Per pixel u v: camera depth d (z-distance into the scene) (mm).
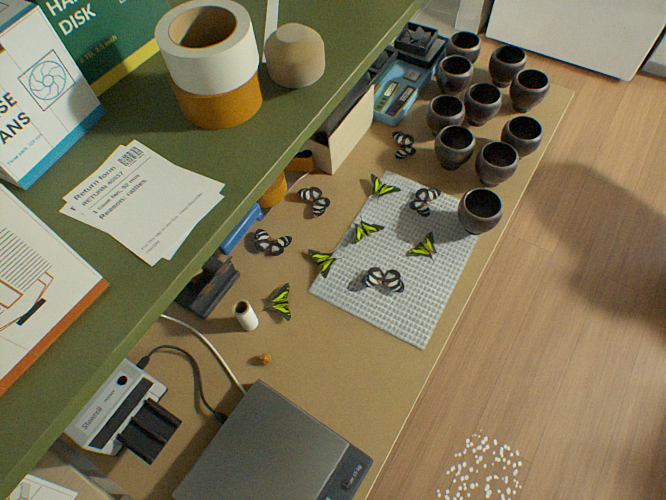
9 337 382
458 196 1049
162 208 496
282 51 528
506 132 1031
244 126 553
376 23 641
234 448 774
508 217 1015
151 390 802
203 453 772
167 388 851
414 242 991
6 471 373
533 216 1909
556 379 1577
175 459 799
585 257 1804
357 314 917
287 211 1050
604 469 1434
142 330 442
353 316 916
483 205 988
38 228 357
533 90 1088
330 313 921
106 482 1055
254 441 778
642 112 2170
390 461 1473
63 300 412
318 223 1030
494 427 1509
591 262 1792
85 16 529
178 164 528
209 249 481
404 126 1165
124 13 565
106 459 804
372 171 1097
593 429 1492
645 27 2002
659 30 1983
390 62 1244
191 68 485
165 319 931
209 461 766
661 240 1826
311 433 781
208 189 506
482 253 973
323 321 913
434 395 1568
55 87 504
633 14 1988
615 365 1591
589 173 2006
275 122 554
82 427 718
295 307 931
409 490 1429
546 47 2300
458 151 1007
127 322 433
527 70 1127
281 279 964
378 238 1003
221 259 995
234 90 516
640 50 2082
